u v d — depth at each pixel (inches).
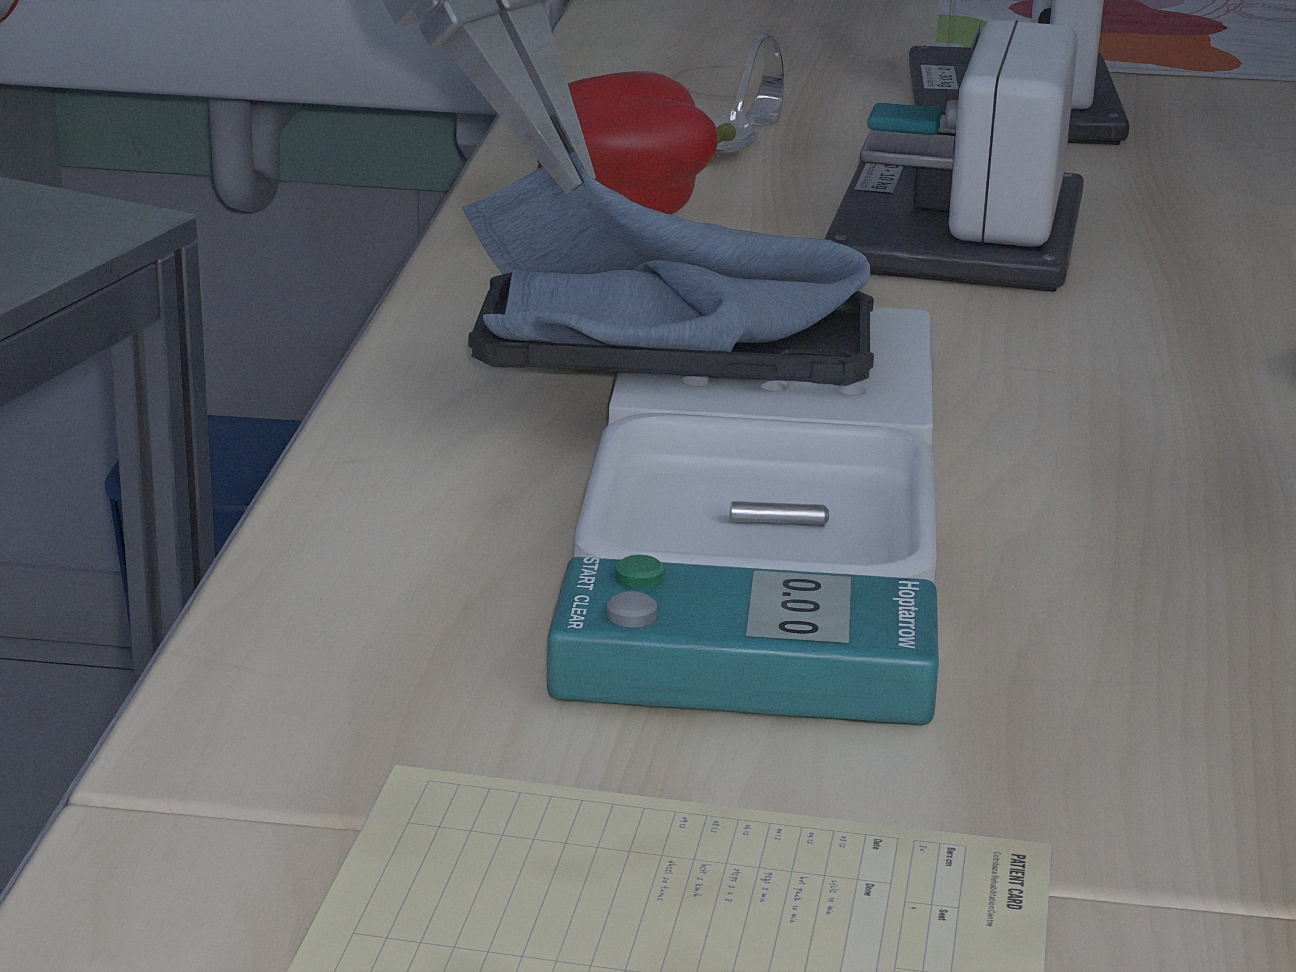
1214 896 29.54
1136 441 41.49
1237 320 46.64
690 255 42.29
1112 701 33.64
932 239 48.48
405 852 29.89
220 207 89.19
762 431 38.88
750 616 33.05
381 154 86.29
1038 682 34.06
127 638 96.84
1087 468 40.46
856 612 33.26
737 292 40.38
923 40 64.21
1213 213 52.22
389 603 35.69
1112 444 41.35
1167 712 33.41
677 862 29.87
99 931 28.38
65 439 93.97
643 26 64.85
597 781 31.50
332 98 72.37
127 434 58.82
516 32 41.75
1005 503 39.19
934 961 28.17
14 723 91.75
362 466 39.88
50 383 93.06
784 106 58.59
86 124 87.27
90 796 30.97
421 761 31.84
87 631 96.95
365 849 29.93
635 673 32.68
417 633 34.90
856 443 38.81
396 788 31.17
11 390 52.56
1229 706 33.60
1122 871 29.96
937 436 41.48
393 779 31.36
